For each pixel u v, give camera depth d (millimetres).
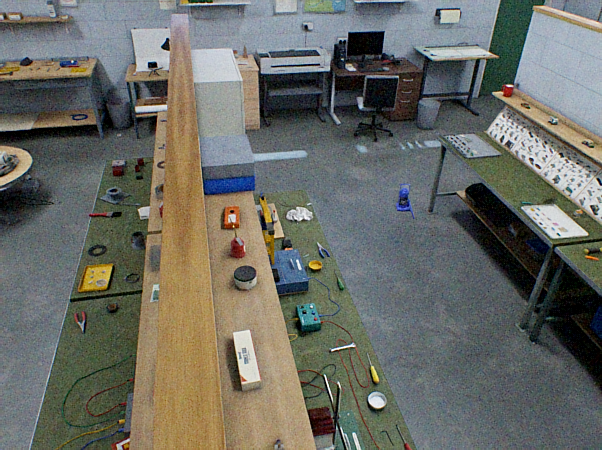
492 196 4726
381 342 3614
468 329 3740
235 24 6645
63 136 6515
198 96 3146
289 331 2484
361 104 6444
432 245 4635
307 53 6874
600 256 3126
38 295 3960
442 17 7085
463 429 3035
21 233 4666
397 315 3851
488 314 3880
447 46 7316
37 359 3422
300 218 3336
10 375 3305
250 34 6759
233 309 1736
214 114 3236
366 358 2348
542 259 4097
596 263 3064
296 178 5676
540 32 4130
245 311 1729
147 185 3766
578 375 3398
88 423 2077
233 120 3288
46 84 5951
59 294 3975
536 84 4245
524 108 4196
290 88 6943
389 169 5909
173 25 3307
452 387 3294
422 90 7305
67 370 2304
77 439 2016
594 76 3618
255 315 1714
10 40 6183
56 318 3752
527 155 4210
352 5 6830
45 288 4031
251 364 1492
